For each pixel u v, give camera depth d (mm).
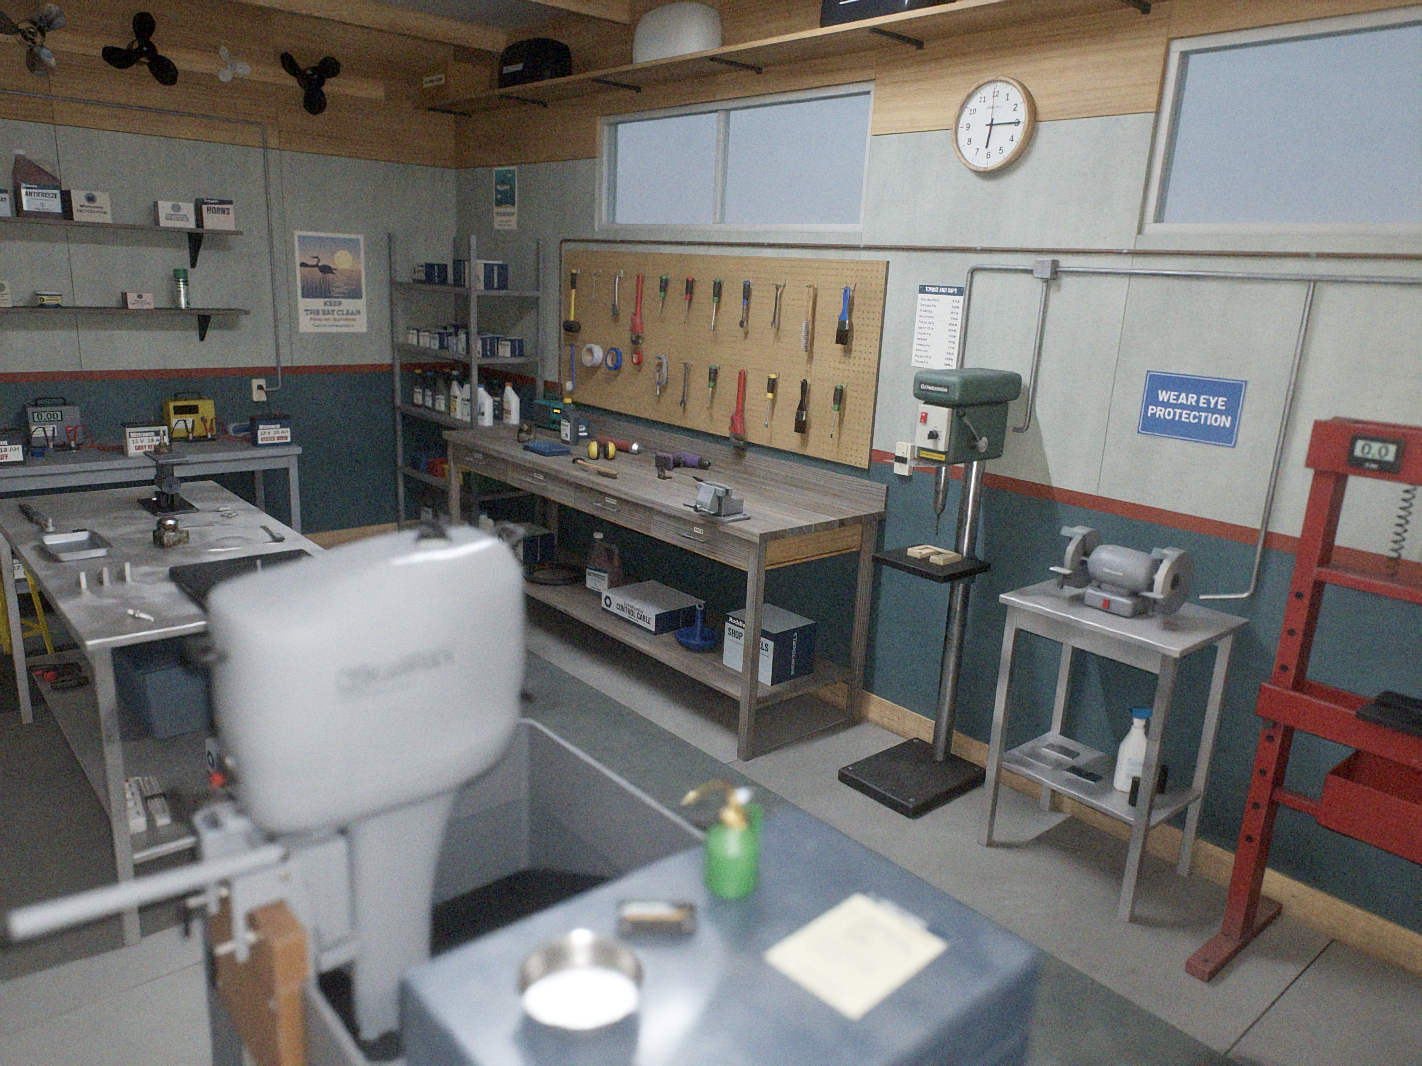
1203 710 3161
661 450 5021
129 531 3362
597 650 4845
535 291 5602
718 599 4869
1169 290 3072
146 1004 2477
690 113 4623
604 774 2093
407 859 1677
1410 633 2716
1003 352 3526
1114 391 3242
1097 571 3020
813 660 4109
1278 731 2693
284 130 5560
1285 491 2901
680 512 3883
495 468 4972
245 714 1409
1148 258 3107
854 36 3575
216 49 5266
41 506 3618
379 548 1569
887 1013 1207
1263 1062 2465
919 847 3307
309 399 5969
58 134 4915
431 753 1552
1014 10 3139
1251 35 2835
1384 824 2470
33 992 2502
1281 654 2662
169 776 3037
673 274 4776
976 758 3823
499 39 5587
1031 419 3478
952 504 3770
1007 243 3460
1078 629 2971
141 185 5183
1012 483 3566
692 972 1260
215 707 1494
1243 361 2940
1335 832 2921
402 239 6118
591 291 5292
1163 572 2866
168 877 1360
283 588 1464
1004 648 3168
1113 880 3179
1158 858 3314
